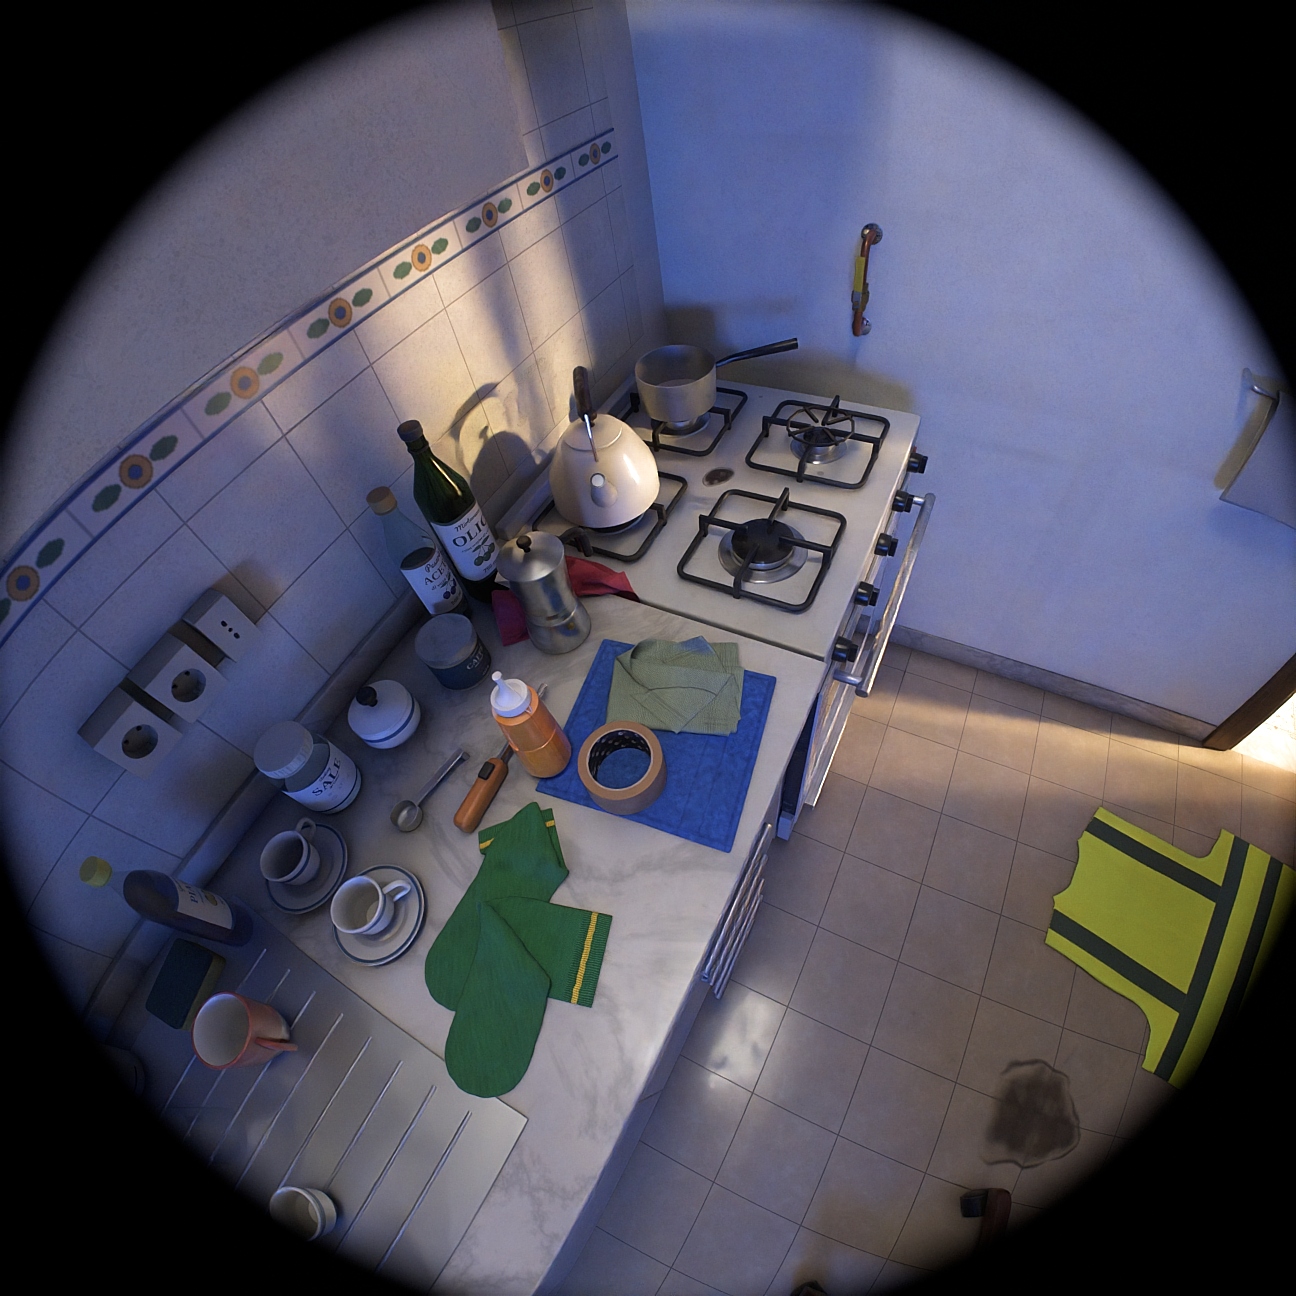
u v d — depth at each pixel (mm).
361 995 618
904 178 910
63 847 536
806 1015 1302
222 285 278
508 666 855
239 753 720
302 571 729
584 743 705
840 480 1010
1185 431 985
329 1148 526
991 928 1349
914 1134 1131
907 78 783
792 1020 1300
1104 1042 1162
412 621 918
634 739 724
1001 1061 1184
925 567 1566
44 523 451
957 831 1494
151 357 260
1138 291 858
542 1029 582
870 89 822
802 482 1019
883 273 1054
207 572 618
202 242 259
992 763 1584
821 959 1367
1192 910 1275
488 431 949
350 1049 583
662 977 598
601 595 911
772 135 947
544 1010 588
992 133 791
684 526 993
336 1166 514
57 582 479
